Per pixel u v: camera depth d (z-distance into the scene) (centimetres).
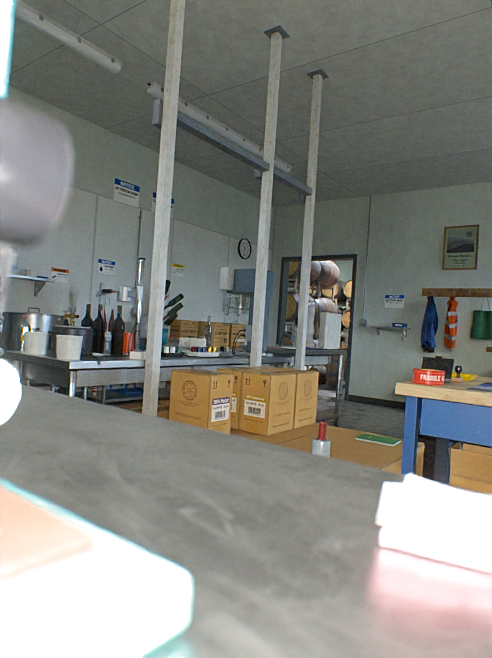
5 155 12.0
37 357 240.3
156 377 260.1
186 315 659.7
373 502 30.6
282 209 817.8
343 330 1509.7
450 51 348.7
